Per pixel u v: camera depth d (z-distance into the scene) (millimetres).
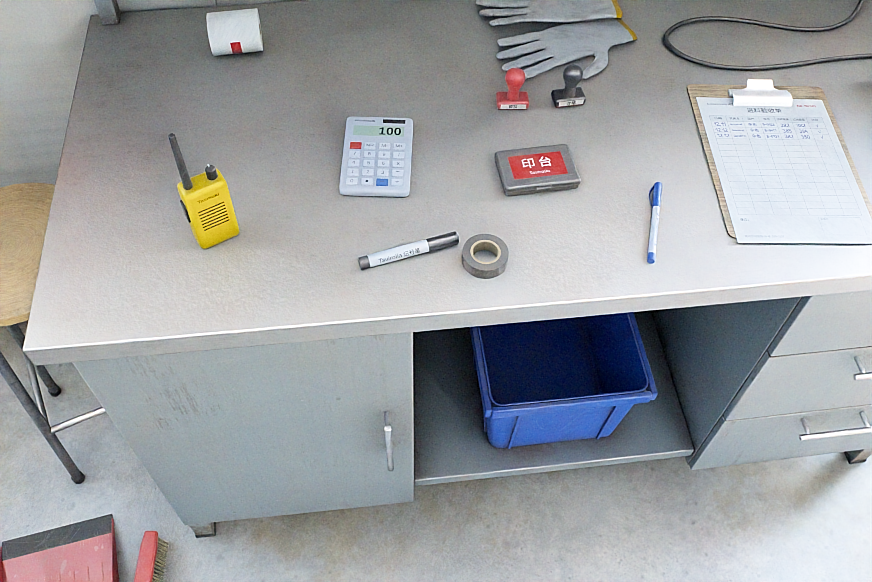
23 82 1516
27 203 1477
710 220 1167
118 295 1067
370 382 1273
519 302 1077
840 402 1572
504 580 1751
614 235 1146
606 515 1839
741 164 1227
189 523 1670
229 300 1067
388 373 1256
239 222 1143
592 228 1152
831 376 1468
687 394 1751
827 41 1410
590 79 1333
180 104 1276
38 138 1632
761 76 1351
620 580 1757
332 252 1117
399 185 1170
